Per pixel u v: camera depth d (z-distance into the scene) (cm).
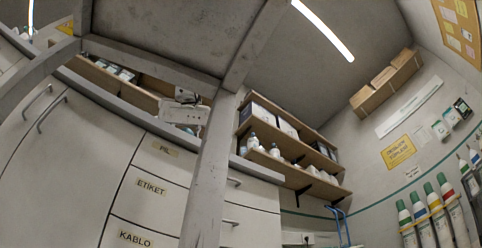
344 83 218.2
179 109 56.7
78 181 25.7
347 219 162.7
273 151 140.0
